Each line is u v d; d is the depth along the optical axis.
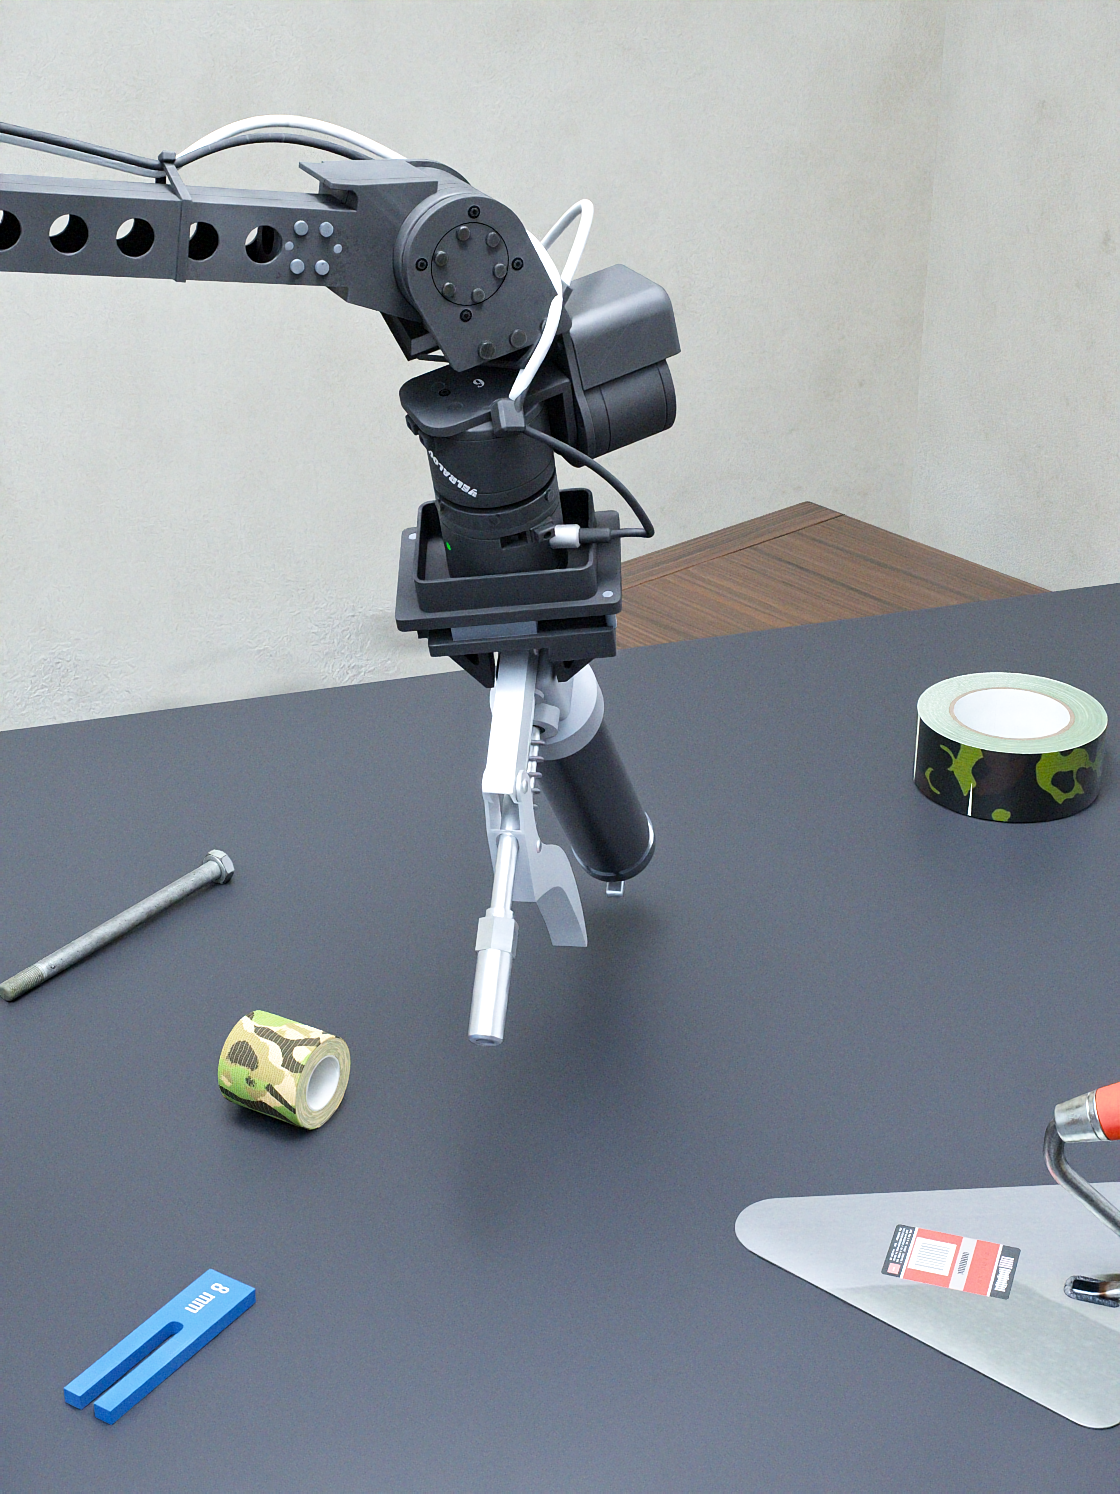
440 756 1.678
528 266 1.043
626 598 2.388
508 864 1.165
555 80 2.449
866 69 2.559
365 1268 1.183
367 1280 1.175
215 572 2.549
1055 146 2.398
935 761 1.607
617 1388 1.107
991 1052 1.352
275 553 2.563
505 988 1.143
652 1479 1.055
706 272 2.595
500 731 1.162
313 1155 1.265
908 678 1.795
